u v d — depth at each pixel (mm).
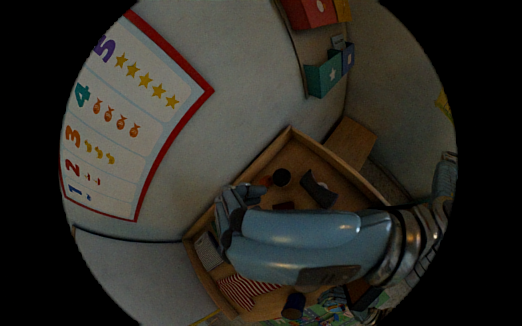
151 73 113
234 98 279
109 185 136
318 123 687
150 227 333
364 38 193
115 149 128
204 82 197
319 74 291
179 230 489
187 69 156
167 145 228
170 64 127
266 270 51
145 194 244
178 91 176
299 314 147
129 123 134
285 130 468
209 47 153
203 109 248
